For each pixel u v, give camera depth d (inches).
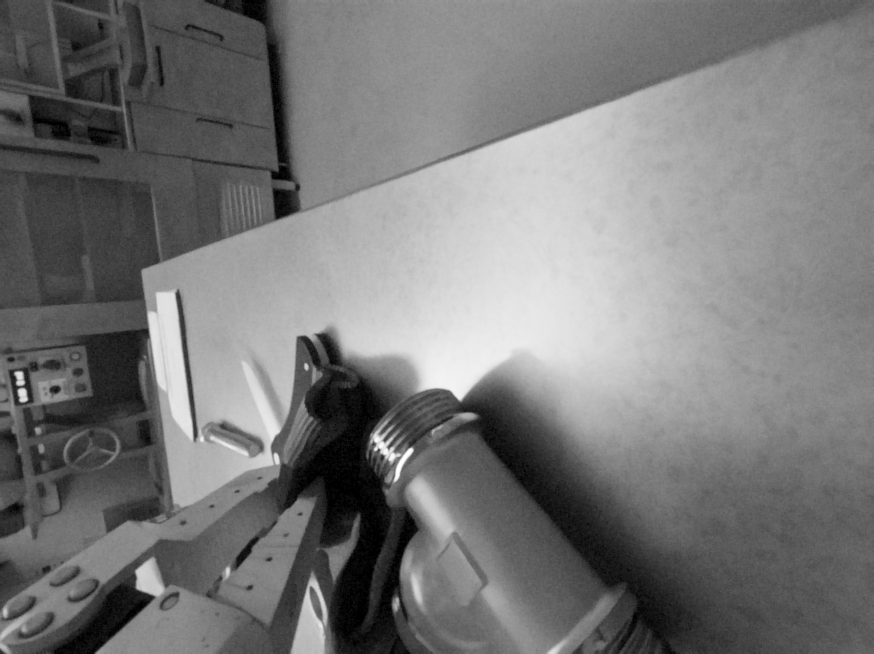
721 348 3.05
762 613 3.05
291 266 8.76
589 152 3.62
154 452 72.72
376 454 4.40
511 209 4.32
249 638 3.99
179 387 20.00
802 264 2.66
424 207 5.34
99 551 4.69
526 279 4.28
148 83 59.91
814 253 2.61
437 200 5.15
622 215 3.47
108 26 66.12
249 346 11.62
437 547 3.87
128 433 70.36
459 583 3.68
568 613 3.20
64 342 75.56
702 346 3.14
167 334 20.83
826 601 2.77
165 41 66.83
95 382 78.89
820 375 2.66
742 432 3.01
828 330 2.60
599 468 3.91
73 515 77.74
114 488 81.77
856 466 2.58
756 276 2.84
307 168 78.47
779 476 2.88
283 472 6.12
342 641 4.54
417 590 4.26
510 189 4.30
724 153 2.90
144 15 57.80
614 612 3.12
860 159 2.41
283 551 5.14
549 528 3.74
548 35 38.62
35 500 60.68
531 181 4.10
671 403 3.36
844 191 2.48
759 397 2.91
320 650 10.22
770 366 2.84
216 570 5.68
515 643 3.25
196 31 69.71
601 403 3.82
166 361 22.16
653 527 3.59
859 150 2.41
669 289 3.27
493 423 4.88
